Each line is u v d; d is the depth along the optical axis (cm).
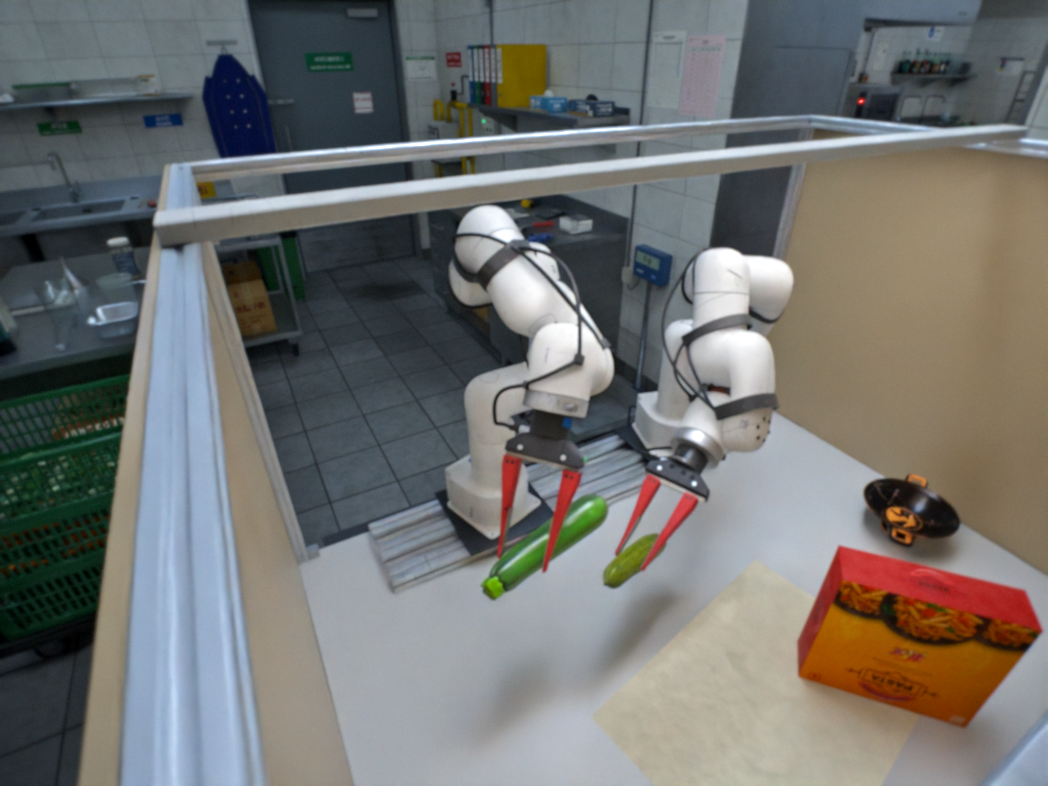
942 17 527.5
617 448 122.1
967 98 783.1
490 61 311.2
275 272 419.0
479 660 80.8
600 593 90.8
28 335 188.2
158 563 12.8
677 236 259.2
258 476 63.4
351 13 409.9
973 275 91.2
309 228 471.1
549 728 72.4
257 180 423.5
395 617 87.1
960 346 95.8
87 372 192.1
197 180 63.4
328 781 40.3
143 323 24.5
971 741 69.7
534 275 67.3
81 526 172.9
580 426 272.8
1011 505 94.7
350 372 337.2
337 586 92.3
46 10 324.6
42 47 331.3
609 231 291.4
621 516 106.0
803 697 75.3
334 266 496.2
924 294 98.9
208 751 9.2
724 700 75.2
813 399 125.8
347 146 455.9
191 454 16.3
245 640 12.6
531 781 66.9
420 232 506.5
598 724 72.7
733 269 78.1
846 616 69.3
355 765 68.5
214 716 9.7
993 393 93.0
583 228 288.0
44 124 348.2
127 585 12.3
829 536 100.9
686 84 230.6
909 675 70.2
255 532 42.4
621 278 302.5
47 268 250.5
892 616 66.7
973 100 777.3
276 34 397.6
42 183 361.3
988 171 85.5
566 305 70.1
